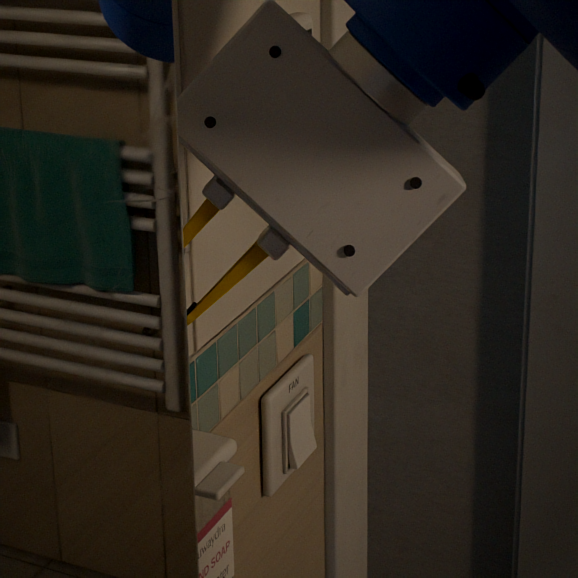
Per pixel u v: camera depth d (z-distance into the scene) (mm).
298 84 708
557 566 2248
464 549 2426
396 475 2444
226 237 899
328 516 1151
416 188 709
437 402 2354
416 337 2332
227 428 942
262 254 742
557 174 2029
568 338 2107
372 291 2344
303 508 1087
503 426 2308
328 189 717
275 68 708
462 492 2389
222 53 710
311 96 708
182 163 832
